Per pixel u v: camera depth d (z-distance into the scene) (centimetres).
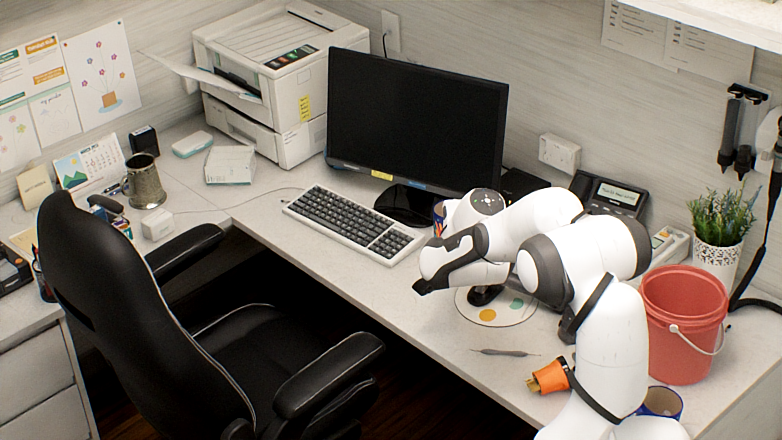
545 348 242.0
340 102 284.1
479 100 262.8
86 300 210.1
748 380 230.8
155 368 209.7
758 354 237.0
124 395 340.9
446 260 198.5
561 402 228.4
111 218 291.8
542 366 237.4
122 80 312.8
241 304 373.7
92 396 341.5
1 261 268.2
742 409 237.0
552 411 226.5
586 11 257.2
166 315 209.4
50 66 295.0
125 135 321.2
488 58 289.5
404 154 279.6
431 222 281.3
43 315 261.5
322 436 251.6
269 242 280.6
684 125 250.1
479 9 284.0
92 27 299.4
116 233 204.9
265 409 256.6
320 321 364.0
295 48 304.8
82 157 301.3
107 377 348.1
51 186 300.8
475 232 189.4
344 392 257.1
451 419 324.5
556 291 165.4
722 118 241.4
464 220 208.4
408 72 270.2
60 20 291.9
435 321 251.4
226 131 322.0
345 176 303.4
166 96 326.0
